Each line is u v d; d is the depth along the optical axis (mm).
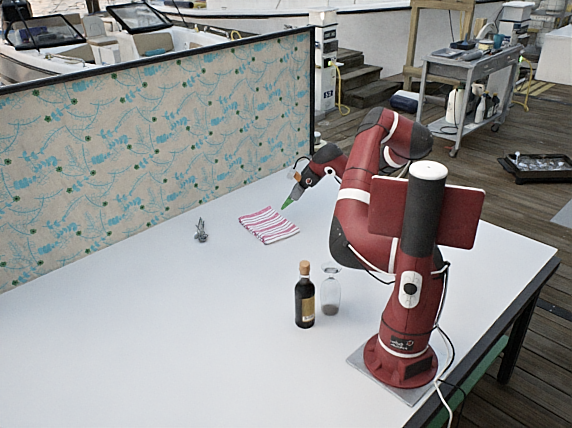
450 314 1501
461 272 1684
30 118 1508
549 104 5546
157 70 1760
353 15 6403
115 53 7521
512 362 2075
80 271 1748
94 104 1638
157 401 1248
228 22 8057
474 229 1078
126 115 1737
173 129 1903
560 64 6190
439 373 1291
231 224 2005
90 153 1692
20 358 1389
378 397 1240
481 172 4042
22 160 1537
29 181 1577
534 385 2148
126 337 1451
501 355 2304
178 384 1293
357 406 1219
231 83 2026
